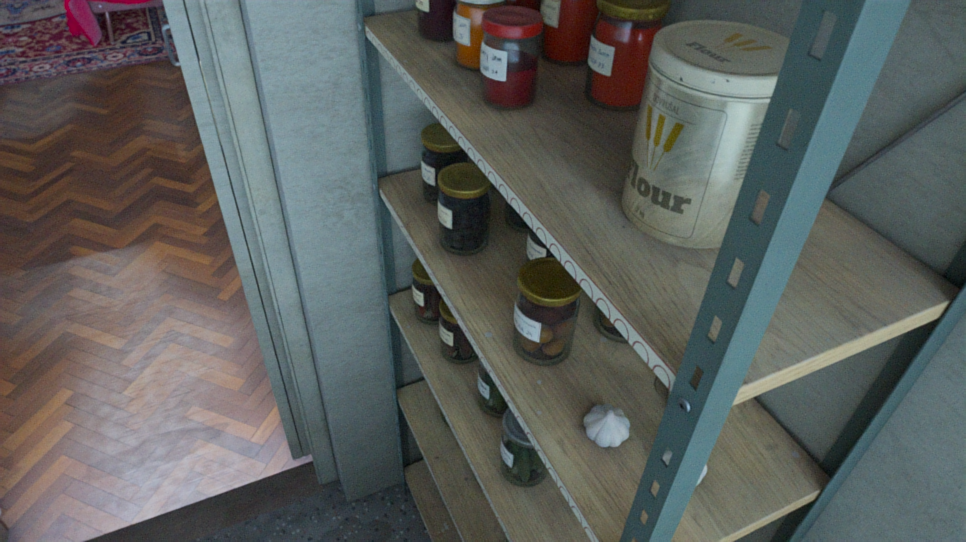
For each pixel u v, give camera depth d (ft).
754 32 1.912
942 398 2.084
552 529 3.464
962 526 2.132
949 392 2.057
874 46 1.002
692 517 2.439
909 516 2.315
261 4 3.298
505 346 3.079
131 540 6.021
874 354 2.279
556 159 2.417
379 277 4.765
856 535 2.568
